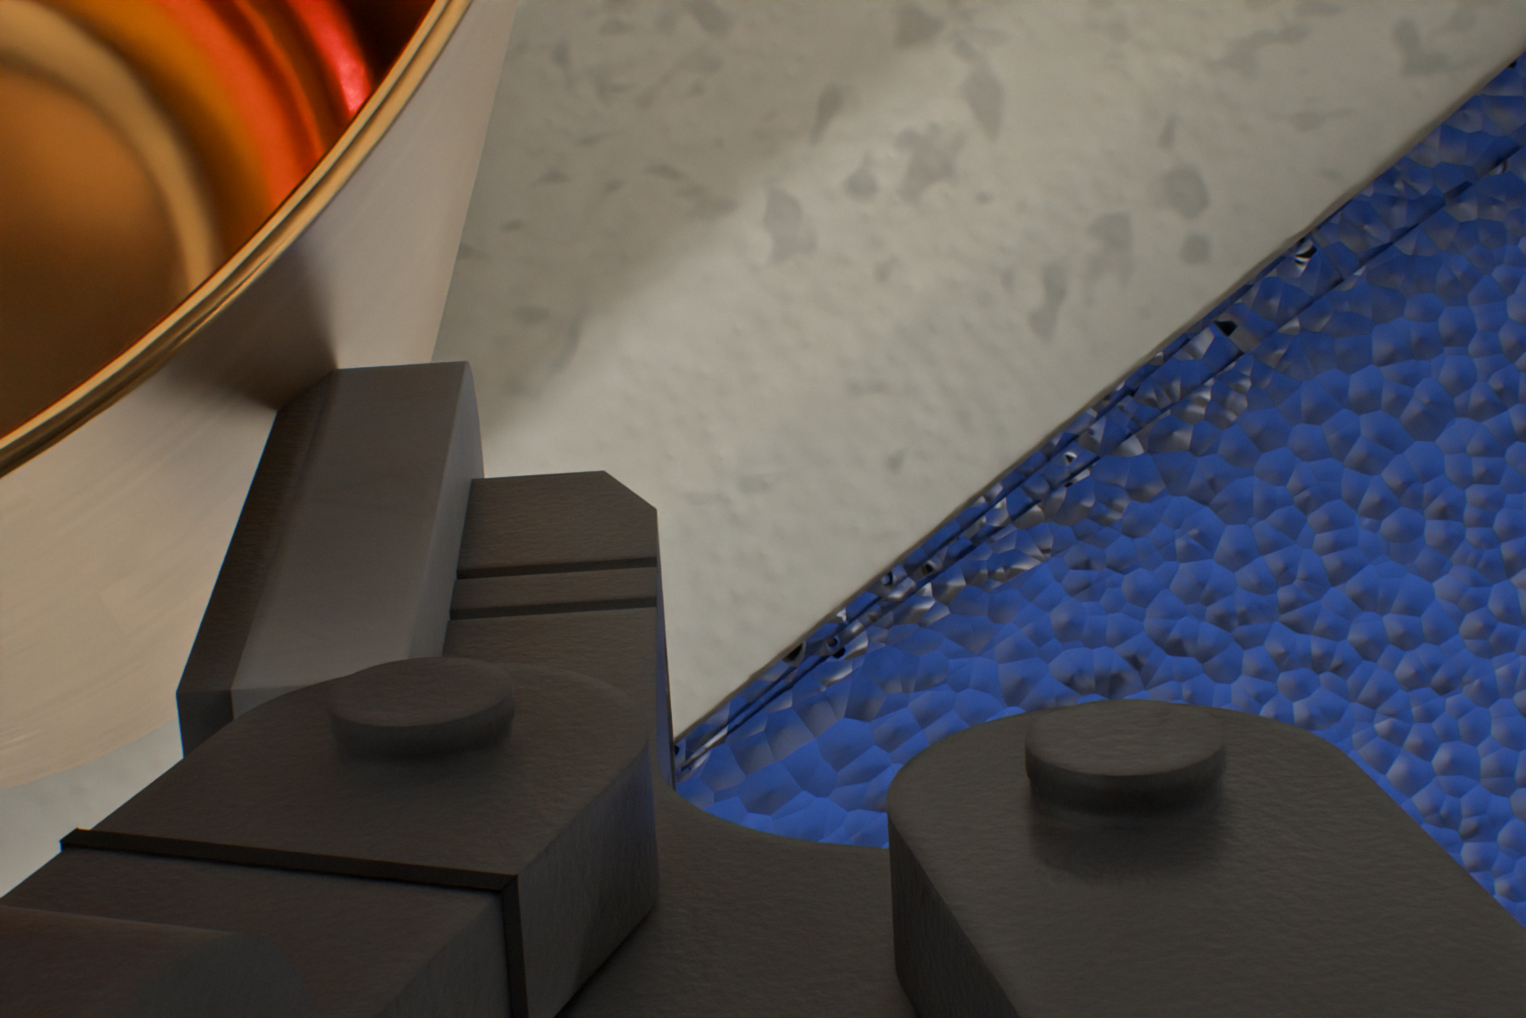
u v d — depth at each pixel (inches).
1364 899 3.19
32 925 2.84
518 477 5.17
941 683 8.27
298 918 3.29
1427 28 9.00
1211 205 8.87
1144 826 3.36
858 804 8.22
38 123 8.62
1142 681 8.30
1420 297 8.50
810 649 8.45
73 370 8.51
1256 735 3.57
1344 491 8.41
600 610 4.65
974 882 3.27
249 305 4.13
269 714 3.79
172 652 6.62
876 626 8.30
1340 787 3.43
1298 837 3.32
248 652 4.09
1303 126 8.92
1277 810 3.39
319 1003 3.11
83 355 8.52
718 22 8.87
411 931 3.24
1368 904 3.18
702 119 8.81
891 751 8.24
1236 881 3.24
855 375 8.72
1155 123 8.90
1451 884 3.20
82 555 4.86
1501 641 8.40
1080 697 8.28
